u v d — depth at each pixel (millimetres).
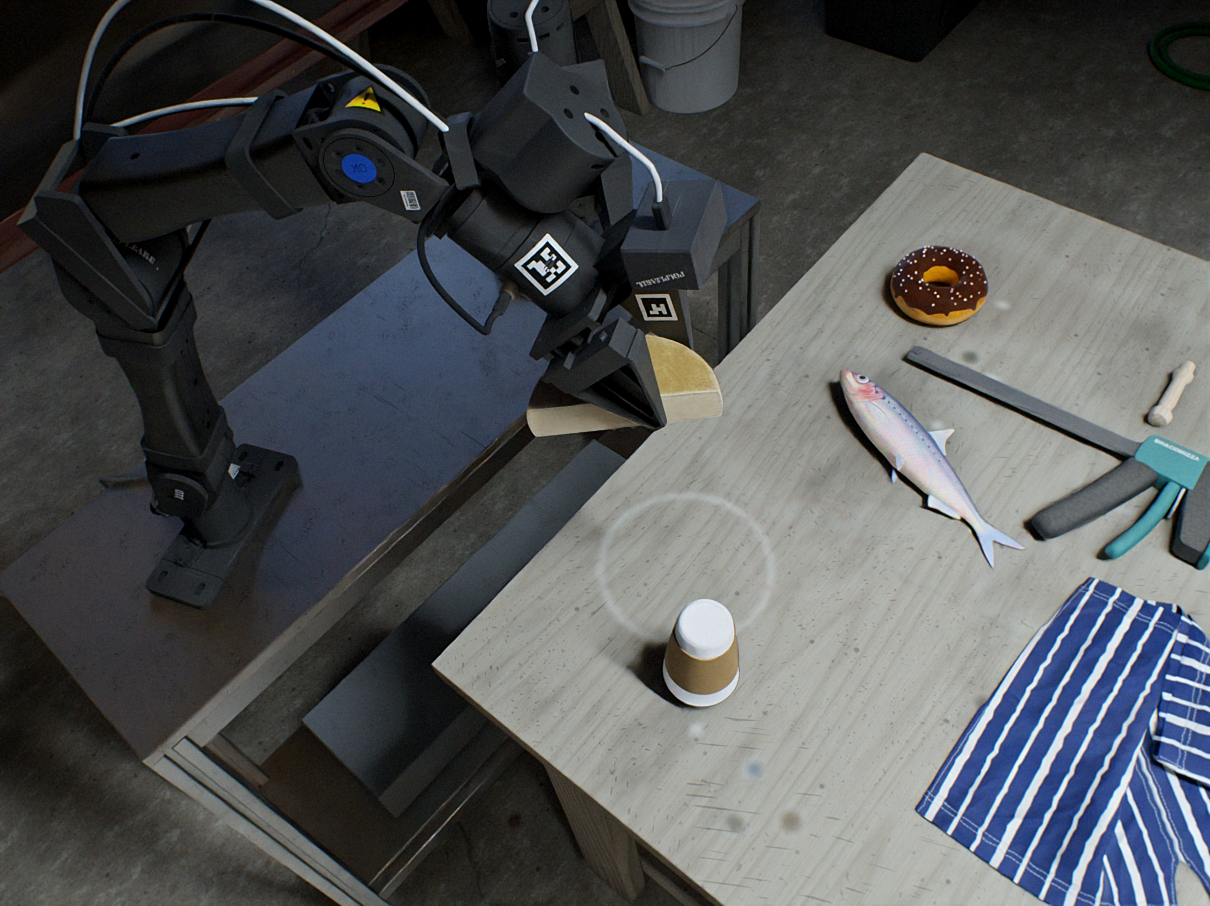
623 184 732
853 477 972
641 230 589
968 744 804
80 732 1796
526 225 614
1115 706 794
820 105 2656
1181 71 2558
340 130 563
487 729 1559
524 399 1092
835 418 1016
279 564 998
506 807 1635
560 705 865
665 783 815
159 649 955
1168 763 768
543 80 554
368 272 2452
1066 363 1026
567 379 657
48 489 2148
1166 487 905
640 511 975
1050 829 756
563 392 711
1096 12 2784
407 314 1191
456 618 1568
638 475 1001
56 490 2144
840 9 2747
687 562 935
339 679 1805
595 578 936
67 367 2370
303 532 1018
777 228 2388
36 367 2382
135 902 1604
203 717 922
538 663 891
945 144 2508
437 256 1247
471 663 898
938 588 892
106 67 630
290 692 1800
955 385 1025
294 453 1082
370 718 1483
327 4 1755
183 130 644
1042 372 1023
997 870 747
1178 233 2240
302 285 2450
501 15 718
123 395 2293
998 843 756
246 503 1016
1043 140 2478
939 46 2761
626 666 880
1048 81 2618
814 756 814
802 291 1127
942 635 865
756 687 855
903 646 863
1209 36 2659
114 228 653
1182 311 1051
